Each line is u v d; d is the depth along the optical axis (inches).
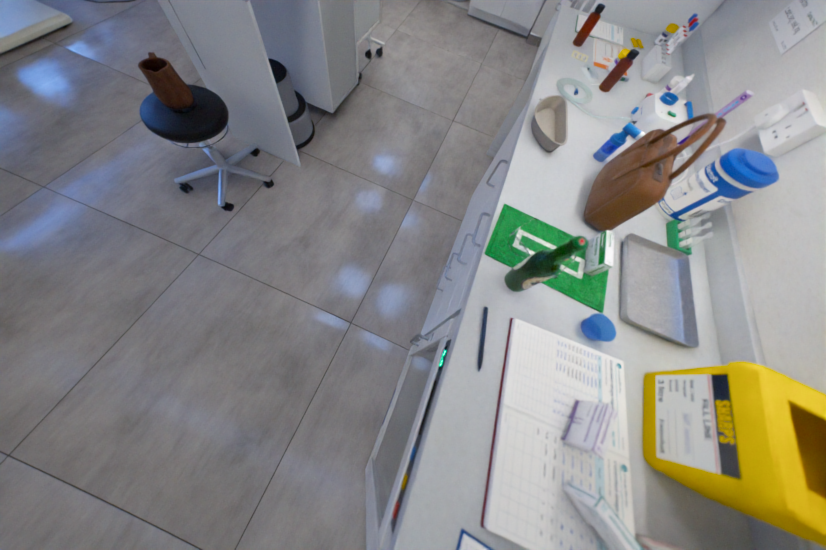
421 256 65.17
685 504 19.76
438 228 69.33
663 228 30.80
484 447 19.46
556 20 49.33
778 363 22.06
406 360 52.38
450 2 119.61
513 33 116.64
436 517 17.55
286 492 44.10
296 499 43.90
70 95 72.00
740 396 16.75
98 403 46.13
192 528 41.37
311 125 75.29
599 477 19.13
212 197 64.74
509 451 19.02
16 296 51.33
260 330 53.54
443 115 88.66
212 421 46.72
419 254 65.33
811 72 29.00
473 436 19.65
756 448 15.31
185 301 54.18
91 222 58.67
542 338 22.79
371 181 73.08
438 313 42.58
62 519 40.44
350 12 66.83
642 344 24.45
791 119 27.45
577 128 36.73
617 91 41.70
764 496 14.40
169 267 56.61
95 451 43.68
